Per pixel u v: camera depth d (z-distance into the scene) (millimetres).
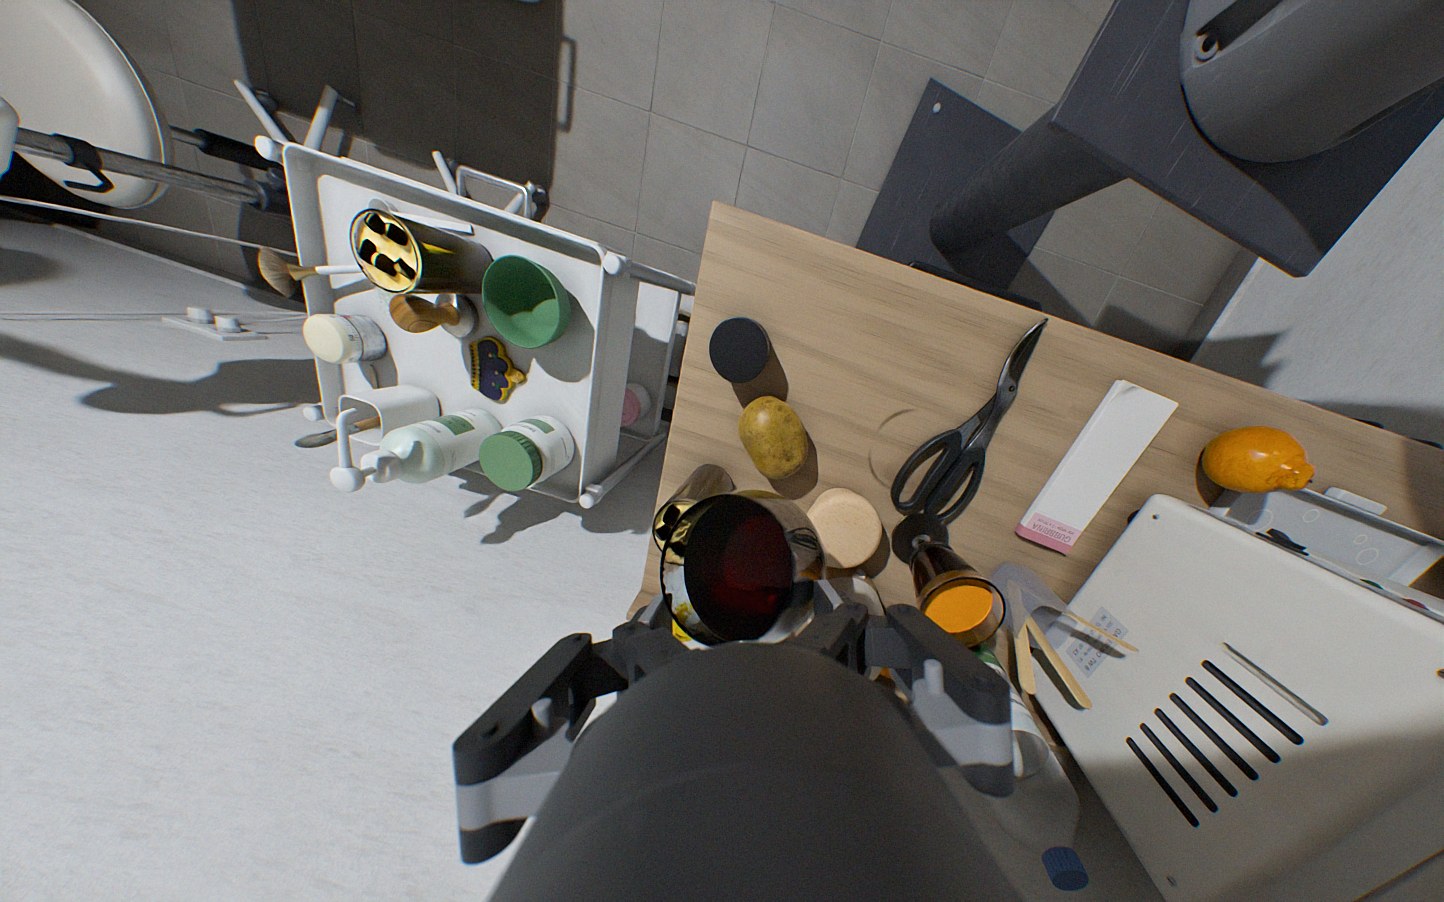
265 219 1284
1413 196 794
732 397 470
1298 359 901
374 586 479
